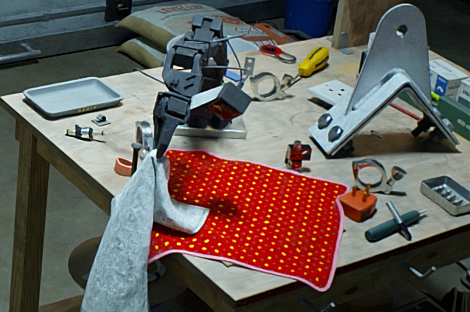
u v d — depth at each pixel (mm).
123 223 1881
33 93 2280
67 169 2190
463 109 2225
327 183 2042
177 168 2064
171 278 2398
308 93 2371
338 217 1927
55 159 2224
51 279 3178
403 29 4921
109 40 4554
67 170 2191
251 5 4829
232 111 1852
